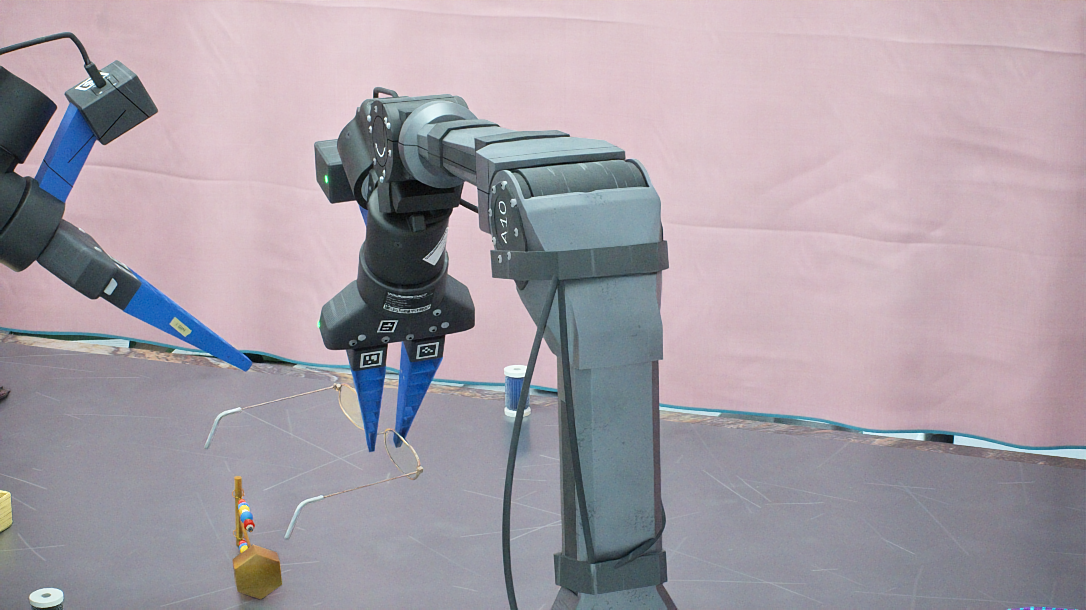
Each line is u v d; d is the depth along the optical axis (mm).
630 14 2383
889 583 2054
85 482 2277
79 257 1781
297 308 2584
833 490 2253
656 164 2406
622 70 2402
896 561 2098
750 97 2356
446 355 2534
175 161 2587
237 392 2513
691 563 2095
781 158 2368
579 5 2402
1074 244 2295
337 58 2487
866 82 2325
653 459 1432
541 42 2424
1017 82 2278
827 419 2424
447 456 2338
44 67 2612
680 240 2413
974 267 2341
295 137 2531
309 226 2550
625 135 2418
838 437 2387
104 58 2597
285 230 2568
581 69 2419
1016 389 2345
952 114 2304
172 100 2569
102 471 2303
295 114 2524
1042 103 2269
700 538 2147
